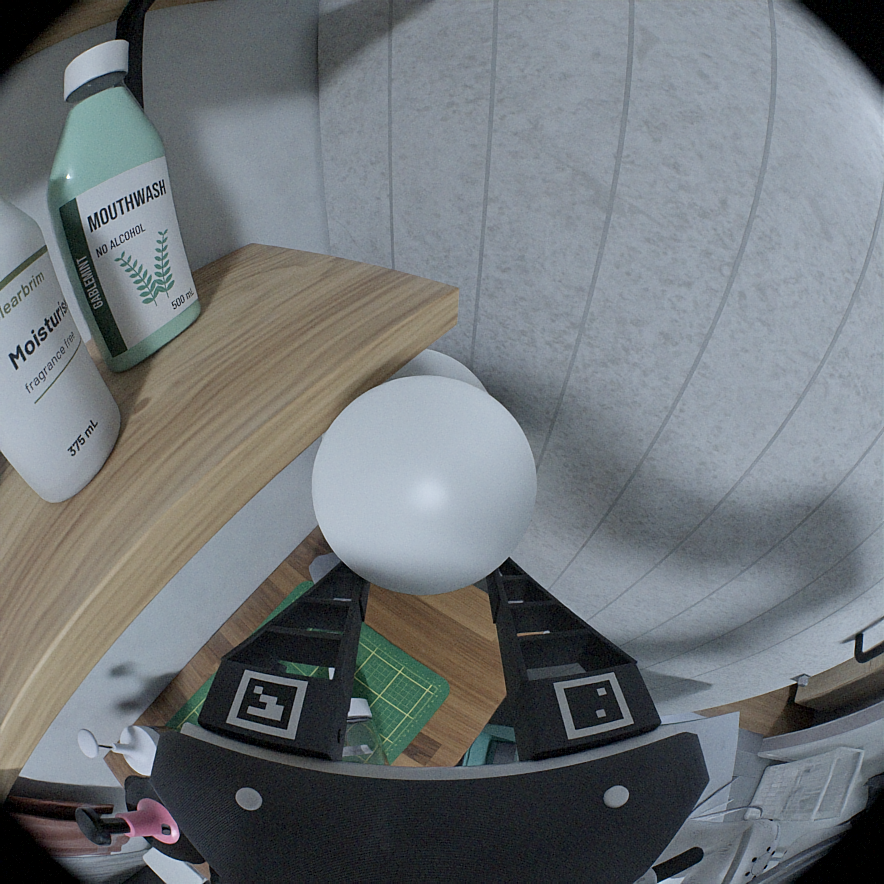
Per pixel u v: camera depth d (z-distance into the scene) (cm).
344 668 8.5
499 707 110.1
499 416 11.5
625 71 12.6
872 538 16.4
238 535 47.5
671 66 10.4
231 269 25.4
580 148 18.9
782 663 33.4
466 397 11.3
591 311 27.3
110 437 12.0
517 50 15.0
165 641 39.1
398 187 29.1
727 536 30.8
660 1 6.2
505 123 20.2
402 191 29.2
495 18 13.2
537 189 23.0
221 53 14.0
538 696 7.5
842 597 21.4
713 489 29.2
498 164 23.1
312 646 9.5
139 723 33.7
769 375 20.0
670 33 8.2
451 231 29.7
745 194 13.8
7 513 9.1
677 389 26.5
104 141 7.6
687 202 17.0
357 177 30.4
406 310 19.5
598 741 6.1
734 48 6.1
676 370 25.6
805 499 22.0
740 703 93.2
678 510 33.5
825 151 6.8
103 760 25.2
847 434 16.3
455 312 22.7
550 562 54.0
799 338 16.6
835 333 14.0
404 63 19.2
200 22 9.6
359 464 10.8
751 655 37.5
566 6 10.2
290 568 58.6
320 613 10.9
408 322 18.9
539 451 41.0
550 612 11.2
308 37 18.6
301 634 9.3
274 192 29.3
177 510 11.1
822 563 22.7
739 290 18.3
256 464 14.0
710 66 8.5
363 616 11.6
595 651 9.4
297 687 7.4
